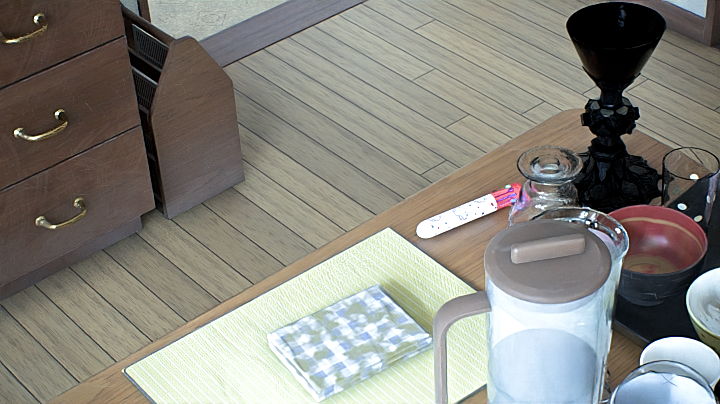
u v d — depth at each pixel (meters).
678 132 2.936
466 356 1.421
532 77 3.134
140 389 1.408
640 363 1.293
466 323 1.460
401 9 3.408
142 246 2.725
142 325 2.542
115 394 1.408
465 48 3.248
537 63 3.180
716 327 1.409
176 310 2.570
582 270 1.117
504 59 3.201
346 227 2.739
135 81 2.786
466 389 1.384
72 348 2.503
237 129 2.803
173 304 2.584
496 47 3.244
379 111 3.058
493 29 3.310
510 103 3.056
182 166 2.749
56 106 2.439
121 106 2.534
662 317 1.447
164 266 2.673
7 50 2.324
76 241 2.604
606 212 1.598
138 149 2.605
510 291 1.106
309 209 2.791
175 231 2.757
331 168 2.898
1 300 2.614
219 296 2.595
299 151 2.953
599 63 1.501
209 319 1.490
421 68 3.189
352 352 1.409
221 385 1.406
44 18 2.338
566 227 1.162
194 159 2.762
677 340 1.316
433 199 1.637
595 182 1.614
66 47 2.399
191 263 2.676
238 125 3.043
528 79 3.129
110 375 1.430
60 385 2.430
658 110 3.005
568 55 3.200
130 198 2.645
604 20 1.563
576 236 1.128
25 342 2.522
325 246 1.578
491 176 1.667
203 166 2.786
